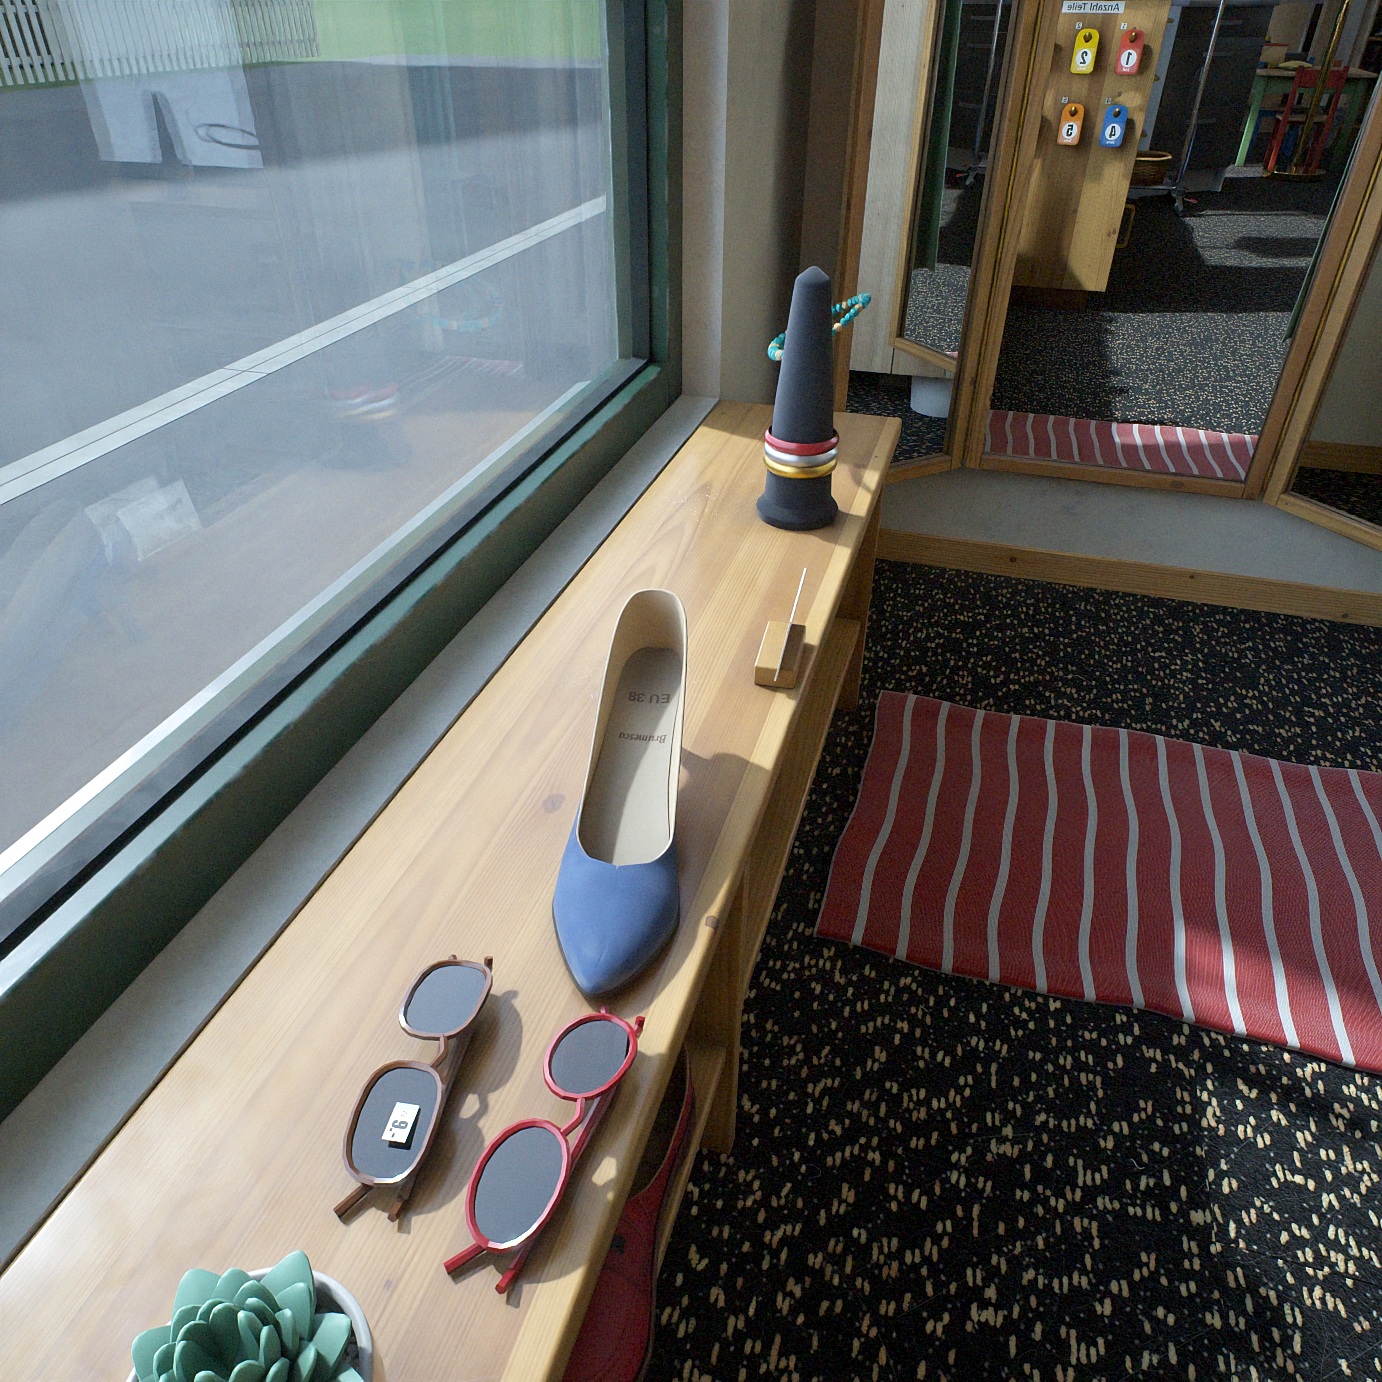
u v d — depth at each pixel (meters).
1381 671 1.616
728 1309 0.834
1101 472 1.671
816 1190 0.917
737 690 0.781
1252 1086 1.005
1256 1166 0.936
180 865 0.568
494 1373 0.396
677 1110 0.777
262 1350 0.317
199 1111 0.488
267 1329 0.320
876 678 1.597
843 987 1.103
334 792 0.682
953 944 1.142
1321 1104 0.989
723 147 1.170
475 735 0.734
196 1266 0.429
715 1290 0.847
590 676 0.797
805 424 0.960
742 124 1.221
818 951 1.145
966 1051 1.037
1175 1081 1.009
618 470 1.137
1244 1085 1.006
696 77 1.139
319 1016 0.533
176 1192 0.455
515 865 0.625
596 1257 0.436
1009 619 1.747
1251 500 1.684
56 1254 0.433
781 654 0.758
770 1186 0.920
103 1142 0.476
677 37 1.101
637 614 0.686
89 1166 0.470
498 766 0.705
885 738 1.452
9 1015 0.474
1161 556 1.779
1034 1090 1.001
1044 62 1.394
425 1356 0.401
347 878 0.616
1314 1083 1.008
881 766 1.400
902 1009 1.080
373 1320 0.412
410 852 0.635
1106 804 1.343
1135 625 1.732
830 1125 0.970
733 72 1.150
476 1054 0.514
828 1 1.481
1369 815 1.325
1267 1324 0.826
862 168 1.360
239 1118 0.485
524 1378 0.395
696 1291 0.846
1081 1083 1.007
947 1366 0.800
